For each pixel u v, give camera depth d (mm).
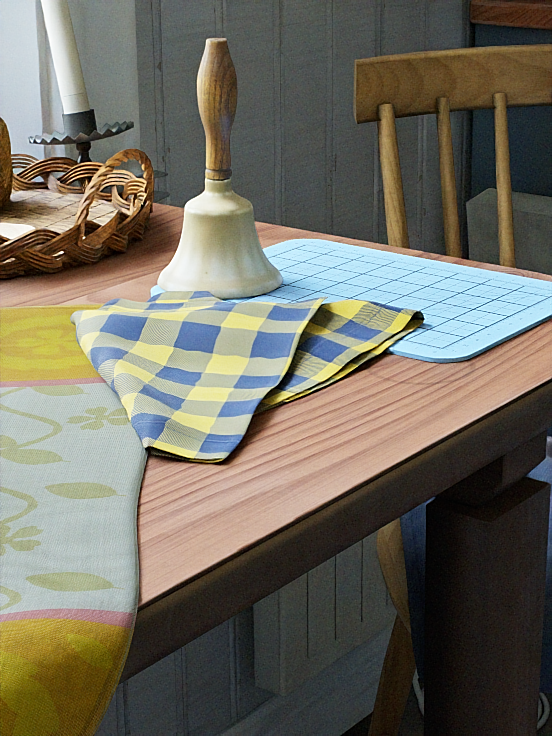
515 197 1882
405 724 1987
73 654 622
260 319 958
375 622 1858
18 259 1107
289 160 1687
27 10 1377
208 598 687
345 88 1741
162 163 1533
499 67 1533
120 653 632
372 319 988
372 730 1653
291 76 1663
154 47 1497
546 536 963
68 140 1304
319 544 745
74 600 656
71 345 971
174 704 1713
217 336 938
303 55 1672
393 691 1613
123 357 902
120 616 646
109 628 638
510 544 928
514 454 906
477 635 931
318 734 1924
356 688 1973
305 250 1161
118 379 871
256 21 1602
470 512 916
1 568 691
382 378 913
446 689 957
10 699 595
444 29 1871
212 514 743
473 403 875
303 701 1886
